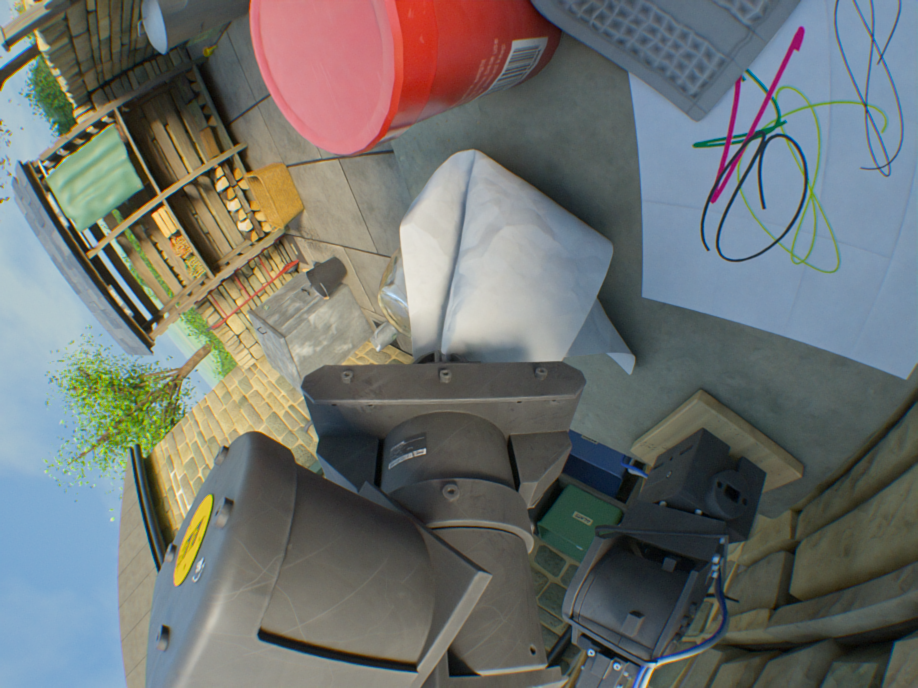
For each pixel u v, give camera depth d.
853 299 0.118
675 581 0.174
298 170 2.045
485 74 0.128
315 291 2.656
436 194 0.251
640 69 0.130
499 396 0.129
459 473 0.120
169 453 2.834
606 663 0.174
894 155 0.062
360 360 3.053
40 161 1.065
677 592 0.164
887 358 0.111
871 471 0.153
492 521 0.104
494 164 0.213
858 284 0.111
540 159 0.215
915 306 0.084
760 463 0.224
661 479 0.271
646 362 0.273
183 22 0.922
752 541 0.346
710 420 0.241
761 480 0.220
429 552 0.078
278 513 0.052
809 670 0.098
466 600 0.064
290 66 0.116
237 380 3.348
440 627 0.061
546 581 1.523
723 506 0.202
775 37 0.075
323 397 0.125
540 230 0.198
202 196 2.499
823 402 0.164
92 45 0.859
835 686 0.064
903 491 0.099
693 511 0.223
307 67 0.112
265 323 2.716
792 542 0.256
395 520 0.082
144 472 2.550
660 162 0.163
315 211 2.289
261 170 2.078
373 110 0.111
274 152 2.083
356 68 0.099
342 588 0.054
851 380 0.139
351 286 2.778
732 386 0.222
